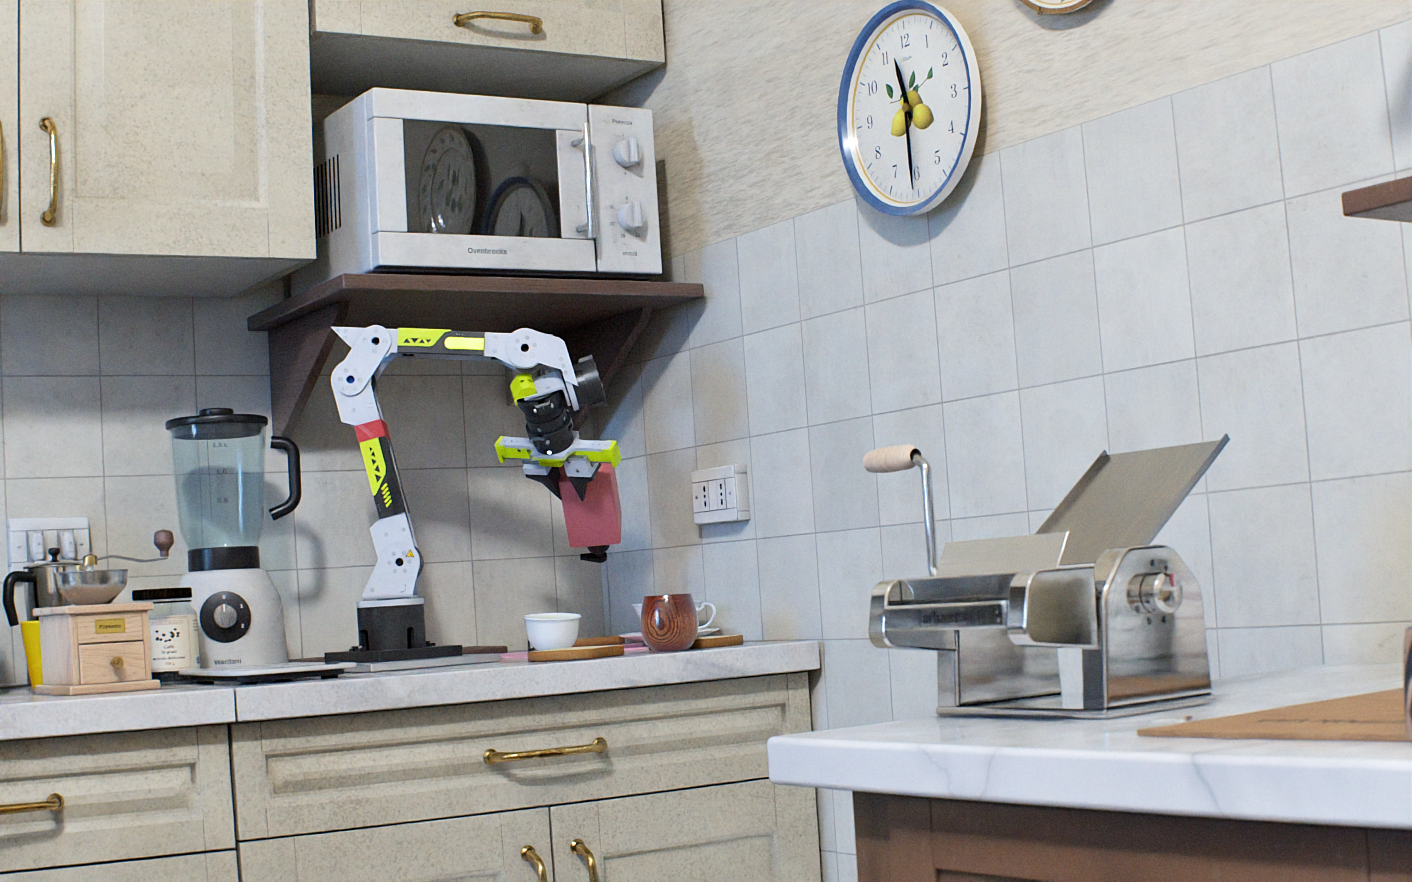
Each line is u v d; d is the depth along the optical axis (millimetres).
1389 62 1922
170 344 2914
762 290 2874
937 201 2478
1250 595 2096
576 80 3123
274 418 2977
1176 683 1584
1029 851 1378
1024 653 1741
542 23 2907
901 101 2545
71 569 2589
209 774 2283
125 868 2214
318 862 2347
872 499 2661
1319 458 2013
